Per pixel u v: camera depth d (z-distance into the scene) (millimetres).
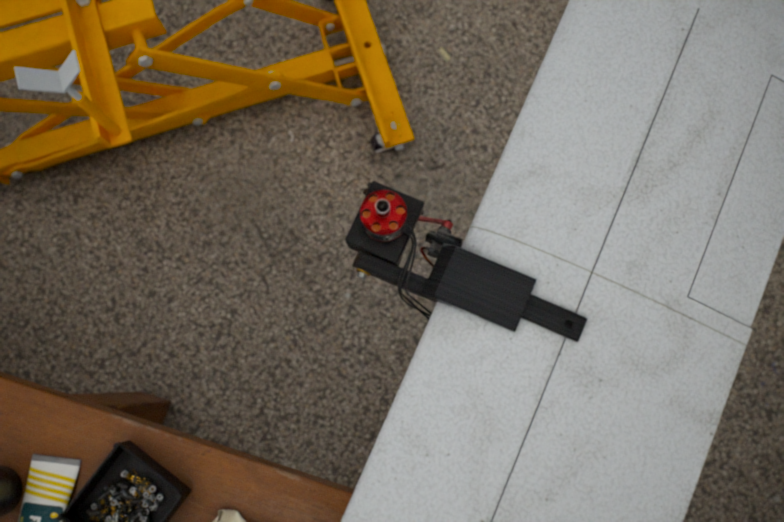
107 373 1382
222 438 1354
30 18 1024
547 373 476
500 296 481
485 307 480
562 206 495
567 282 486
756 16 525
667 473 480
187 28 1296
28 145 1389
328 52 1424
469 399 473
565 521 465
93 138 1391
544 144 507
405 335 1394
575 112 509
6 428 661
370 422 1359
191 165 1471
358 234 506
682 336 491
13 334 1399
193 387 1375
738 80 517
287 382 1376
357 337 1394
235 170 1468
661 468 480
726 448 1345
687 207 500
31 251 1434
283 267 1424
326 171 1466
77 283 1419
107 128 942
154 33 1061
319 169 1467
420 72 1512
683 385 488
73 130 1395
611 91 510
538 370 476
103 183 1463
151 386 1376
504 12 1540
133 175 1467
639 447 478
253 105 1498
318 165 1469
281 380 1377
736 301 503
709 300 498
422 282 496
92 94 960
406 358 1384
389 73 1403
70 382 1378
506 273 484
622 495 473
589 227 492
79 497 626
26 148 1388
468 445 468
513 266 489
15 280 1421
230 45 1527
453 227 1439
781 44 526
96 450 656
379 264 504
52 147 1388
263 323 1400
